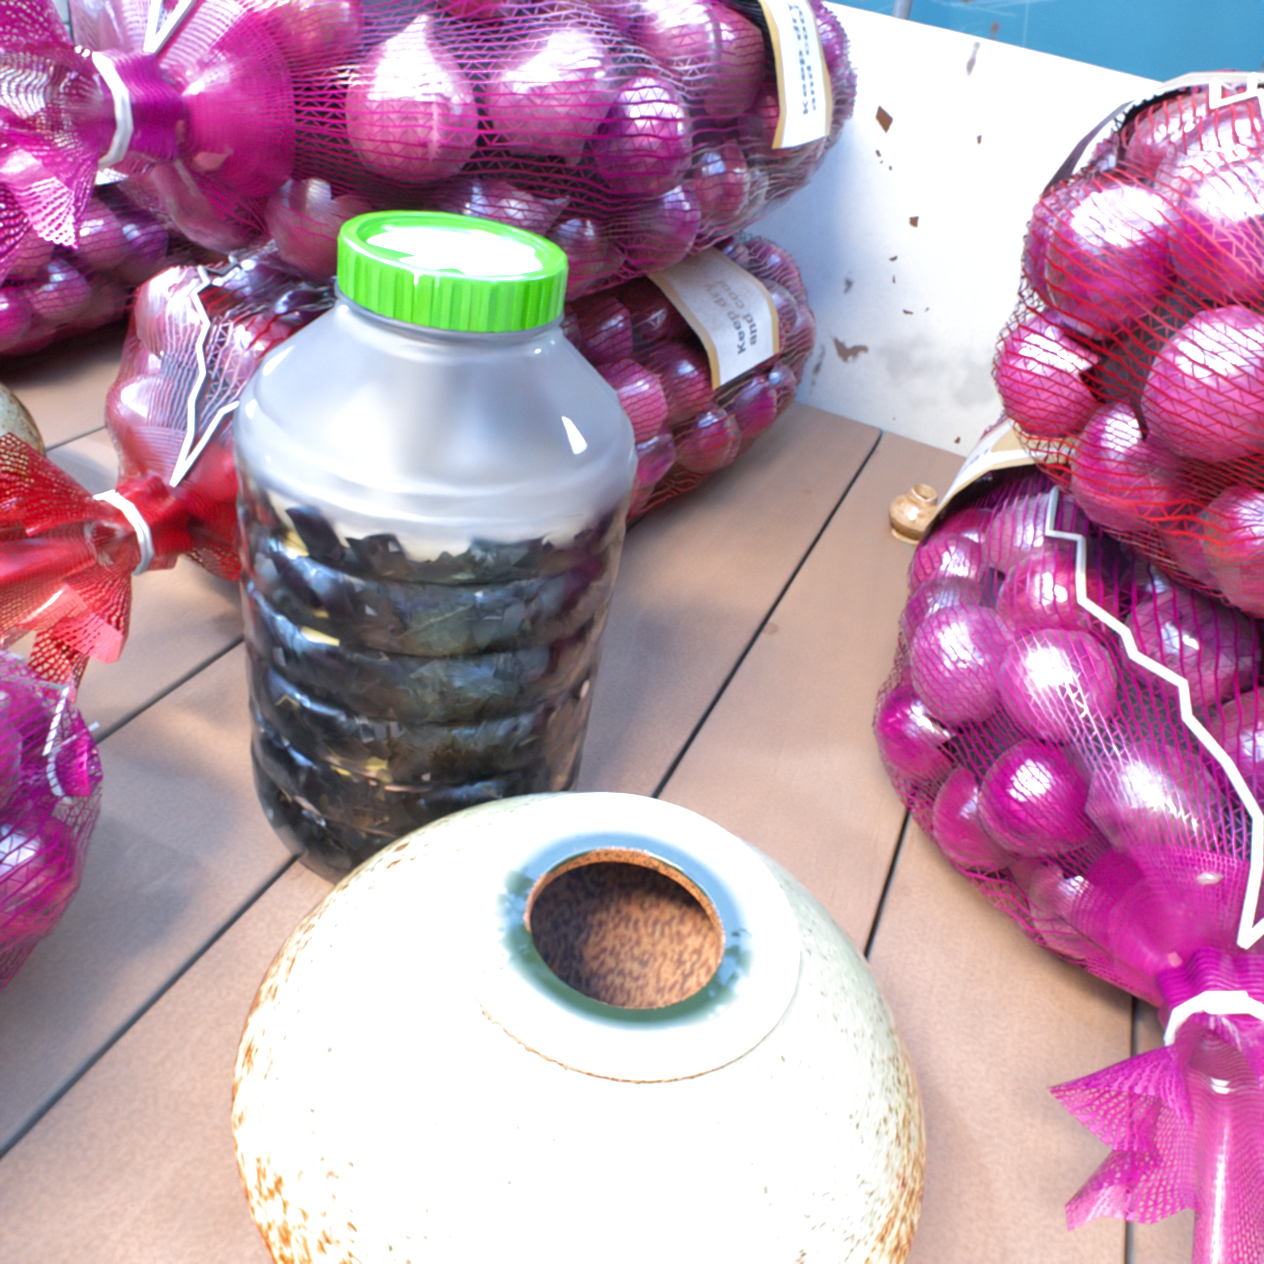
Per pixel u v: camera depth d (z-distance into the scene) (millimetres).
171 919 469
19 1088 393
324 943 340
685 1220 274
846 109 792
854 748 662
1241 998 383
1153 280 399
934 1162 438
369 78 446
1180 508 427
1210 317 368
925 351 1079
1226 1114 390
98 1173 373
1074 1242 418
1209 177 360
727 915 331
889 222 1032
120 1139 385
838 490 978
